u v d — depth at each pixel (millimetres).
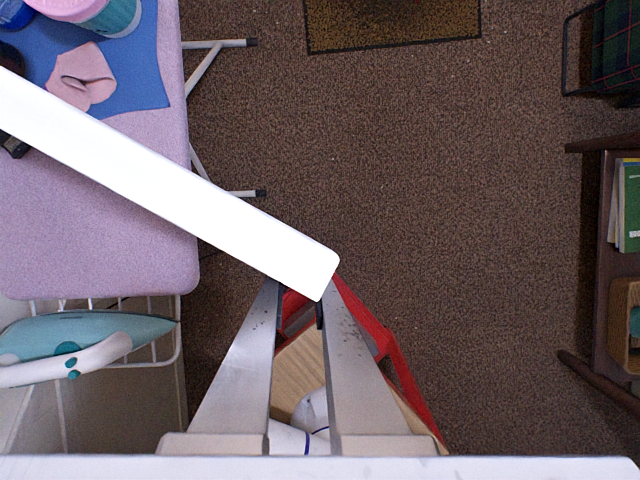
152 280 629
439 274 1495
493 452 1580
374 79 1412
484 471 68
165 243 622
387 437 91
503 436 1571
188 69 1419
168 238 621
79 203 616
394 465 68
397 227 1476
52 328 601
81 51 580
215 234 138
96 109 597
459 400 1555
